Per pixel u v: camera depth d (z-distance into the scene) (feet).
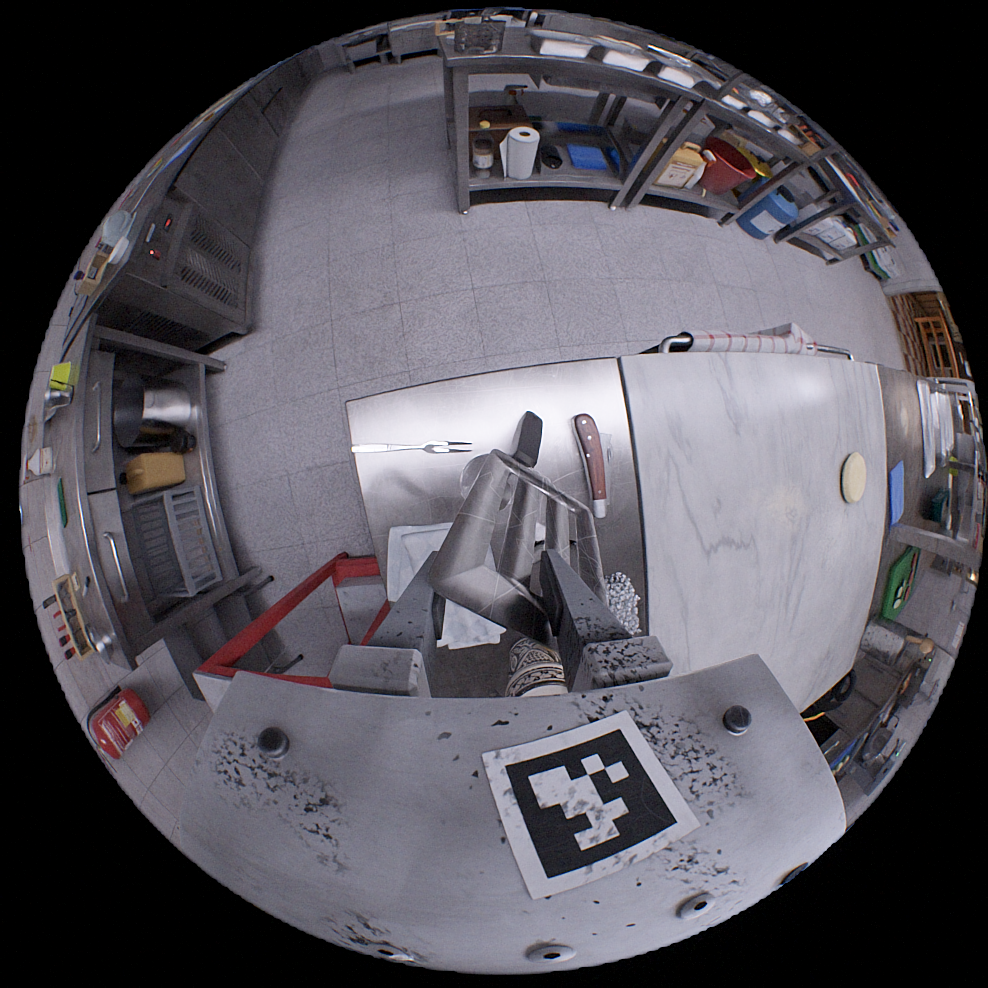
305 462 4.069
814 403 1.396
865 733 2.386
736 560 1.456
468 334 4.033
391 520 1.309
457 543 0.384
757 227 3.716
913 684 2.225
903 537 1.414
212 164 1.466
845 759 2.261
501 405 1.286
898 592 1.643
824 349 1.511
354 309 3.869
